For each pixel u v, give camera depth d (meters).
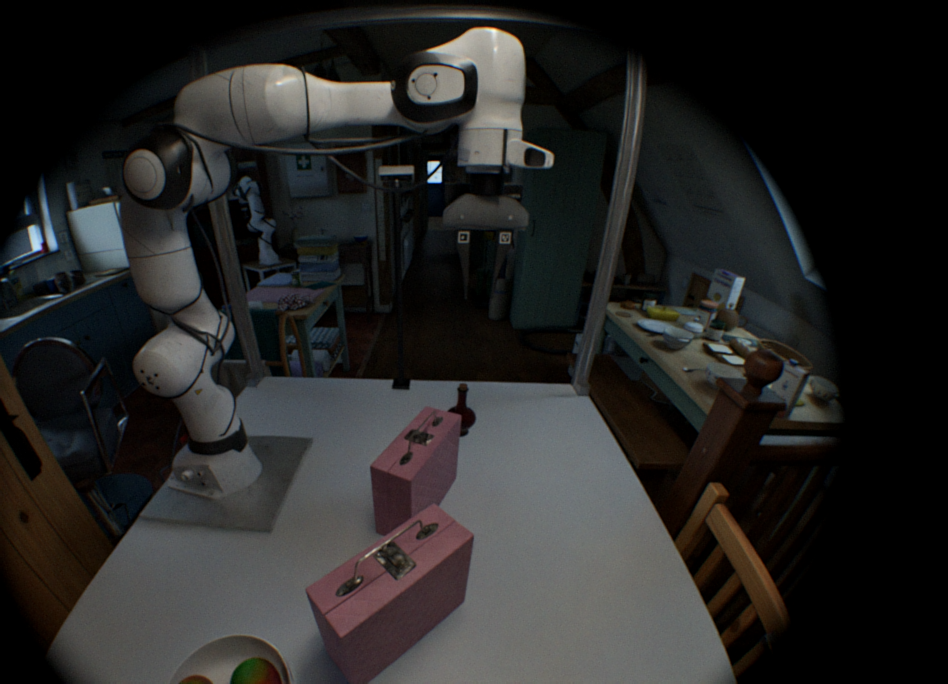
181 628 0.599
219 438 0.795
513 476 0.912
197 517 0.793
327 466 0.953
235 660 0.547
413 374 3.094
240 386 1.852
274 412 1.169
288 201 3.825
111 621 0.598
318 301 2.216
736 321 1.828
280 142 3.505
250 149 0.417
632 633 0.581
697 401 1.333
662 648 0.554
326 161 3.476
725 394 0.735
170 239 0.583
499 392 1.252
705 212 2.439
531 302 3.722
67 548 0.924
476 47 0.409
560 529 0.775
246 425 1.112
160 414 2.642
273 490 0.863
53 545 0.877
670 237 3.384
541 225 3.317
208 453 0.801
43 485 0.858
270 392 1.275
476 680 0.537
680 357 1.594
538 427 1.081
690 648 0.548
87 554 0.995
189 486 0.861
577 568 0.695
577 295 3.638
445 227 0.568
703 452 0.797
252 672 0.464
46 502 0.865
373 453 0.994
